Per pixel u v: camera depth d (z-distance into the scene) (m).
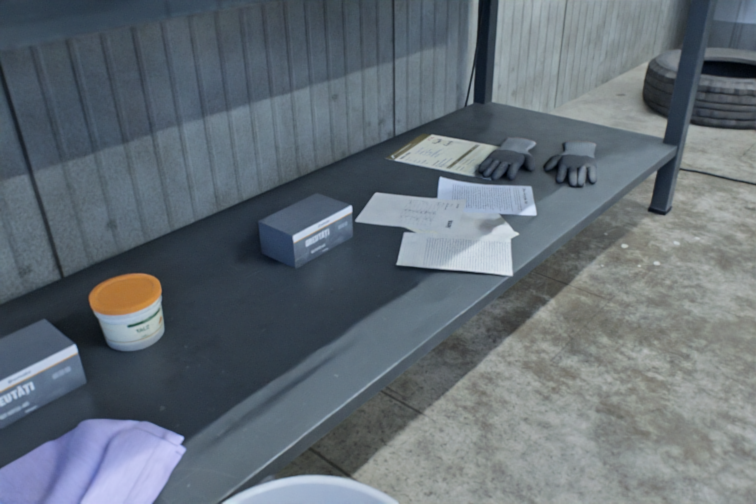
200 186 1.460
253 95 1.492
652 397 1.201
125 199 1.330
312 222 1.238
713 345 1.328
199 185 1.457
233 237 1.341
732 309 1.434
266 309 1.116
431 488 1.034
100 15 0.489
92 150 1.245
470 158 1.681
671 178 1.773
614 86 2.914
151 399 0.929
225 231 1.365
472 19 2.041
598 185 1.525
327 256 1.267
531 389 1.226
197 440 0.860
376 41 1.744
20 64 1.103
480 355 1.315
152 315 1.015
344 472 1.065
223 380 0.961
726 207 1.862
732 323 1.390
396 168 1.637
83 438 0.806
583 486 1.031
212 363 0.995
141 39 1.250
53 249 1.248
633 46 3.079
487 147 1.746
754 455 1.079
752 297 1.472
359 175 1.604
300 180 1.585
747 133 2.371
